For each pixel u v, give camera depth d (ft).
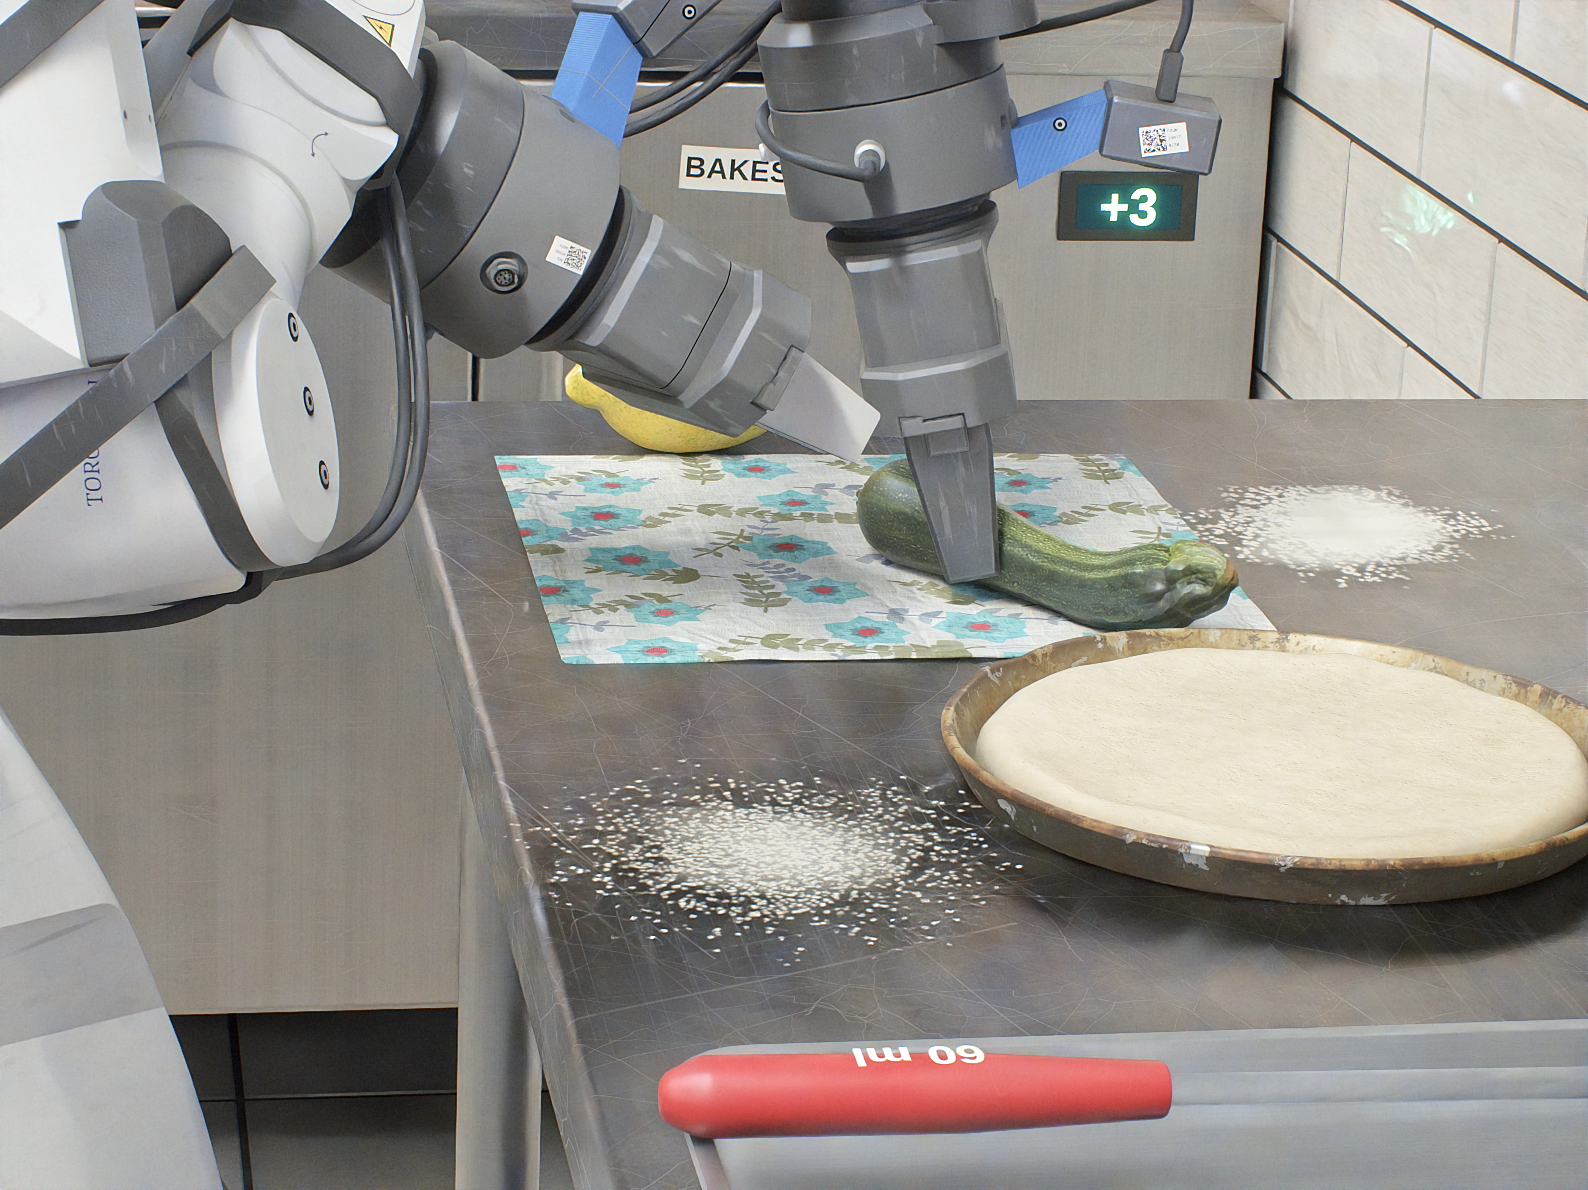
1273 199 9.594
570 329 4.604
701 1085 3.335
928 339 4.923
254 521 3.628
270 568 3.716
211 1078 10.693
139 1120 4.818
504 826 4.313
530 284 4.513
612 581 5.073
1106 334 9.576
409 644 9.505
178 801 9.528
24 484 3.577
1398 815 4.285
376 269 4.494
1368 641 4.788
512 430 5.737
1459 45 8.284
